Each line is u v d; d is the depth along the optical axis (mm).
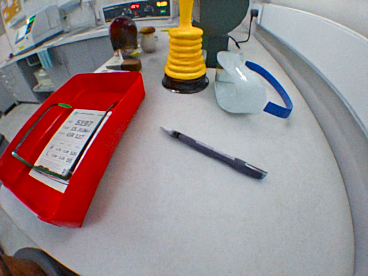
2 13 905
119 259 107
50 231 113
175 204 149
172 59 259
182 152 195
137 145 202
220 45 315
